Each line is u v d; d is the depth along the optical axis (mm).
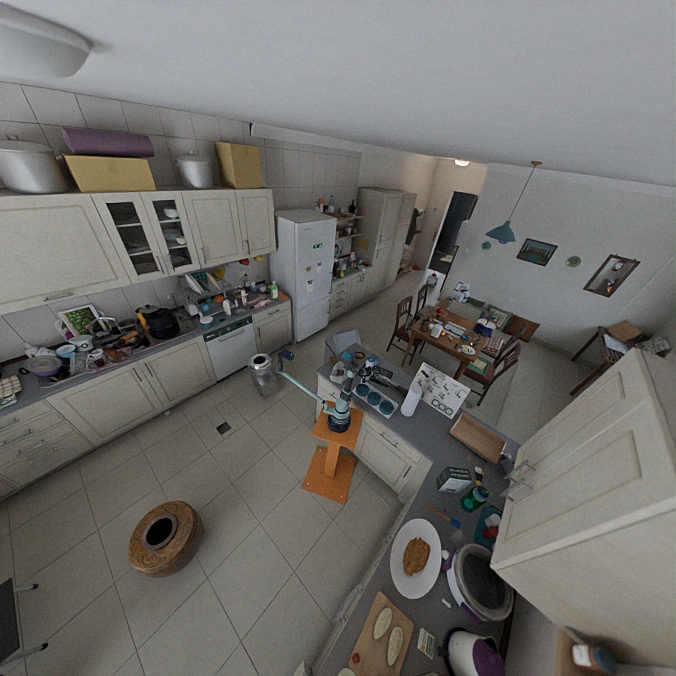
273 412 2851
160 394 2485
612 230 3433
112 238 1831
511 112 676
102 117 1717
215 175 2432
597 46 295
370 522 2092
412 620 1073
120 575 1676
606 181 3257
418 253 7108
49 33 439
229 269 3027
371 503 2209
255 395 3014
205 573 1736
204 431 2578
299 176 3157
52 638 1428
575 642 676
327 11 307
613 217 3377
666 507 427
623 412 654
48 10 392
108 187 1707
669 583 472
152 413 2516
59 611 1514
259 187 2544
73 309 2060
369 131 1778
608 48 295
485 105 645
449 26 303
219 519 1995
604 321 3891
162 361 2338
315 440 2633
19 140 1505
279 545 1906
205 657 1444
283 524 2016
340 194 3862
